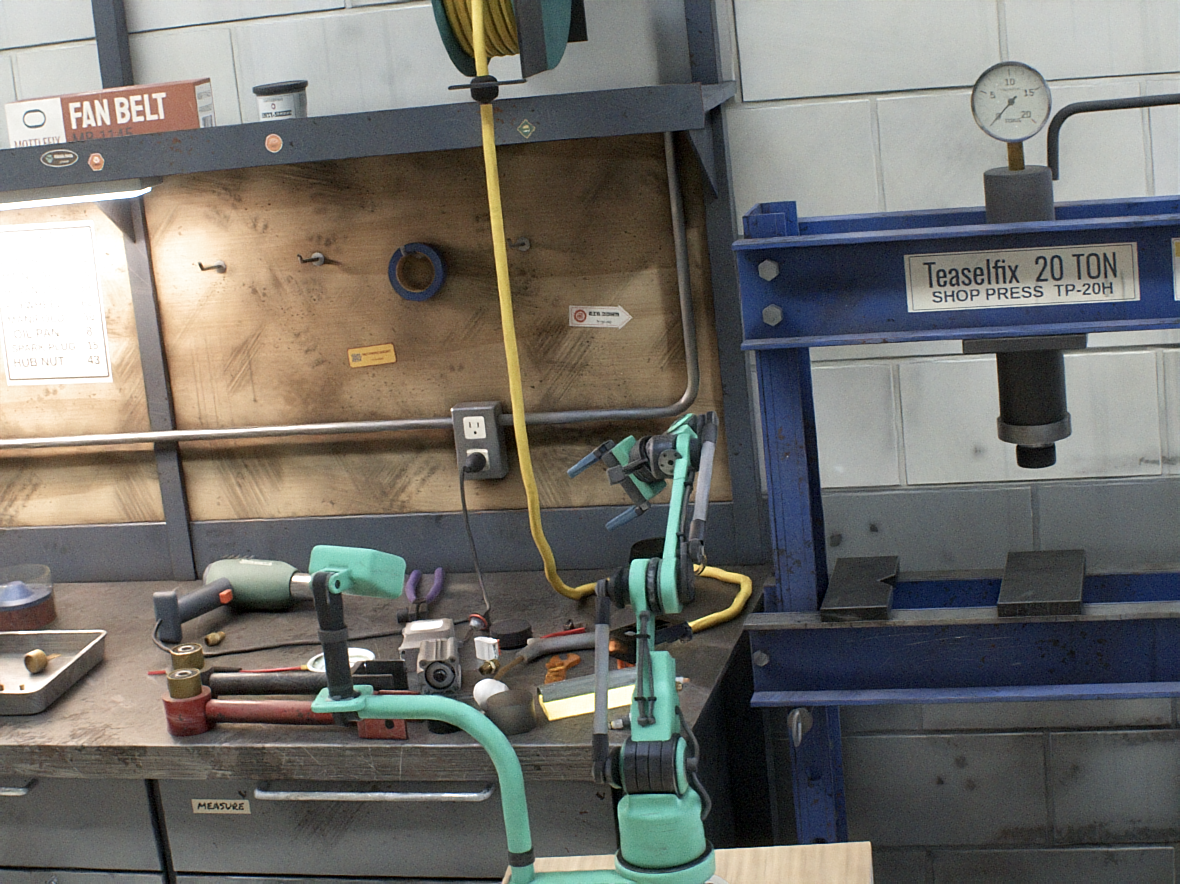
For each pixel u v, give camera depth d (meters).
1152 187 3.203
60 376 3.675
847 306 2.901
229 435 3.597
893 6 3.225
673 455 2.598
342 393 3.558
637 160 3.345
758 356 2.958
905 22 3.226
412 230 3.460
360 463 3.581
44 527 3.749
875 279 2.883
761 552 3.440
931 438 3.377
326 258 3.506
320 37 3.452
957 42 3.215
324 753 2.896
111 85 3.508
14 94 3.606
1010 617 2.906
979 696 2.951
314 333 3.544
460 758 2.849
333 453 3.588
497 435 3.468
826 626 2.977
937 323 2.878
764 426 2.980
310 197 3.487
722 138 3.291
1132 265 2.796
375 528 3.595
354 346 3.532
